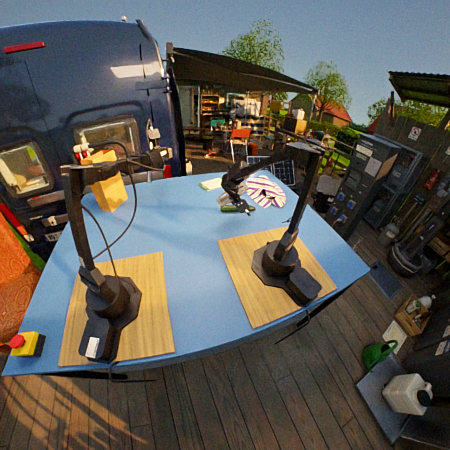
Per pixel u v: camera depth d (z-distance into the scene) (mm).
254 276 590
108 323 360
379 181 1368
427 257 1551
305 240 763
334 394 789
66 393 624
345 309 1326
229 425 677
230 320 473
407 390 571
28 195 890
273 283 562
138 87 834
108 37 567
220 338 428
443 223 1071
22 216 962
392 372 818
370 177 1360
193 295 527
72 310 400
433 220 1177
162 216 822
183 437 600
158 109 991
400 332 1069
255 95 6069
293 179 3149
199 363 984
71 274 507
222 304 511
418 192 1855
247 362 1011
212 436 621
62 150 854
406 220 2140
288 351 1071
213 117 6258
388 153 1114
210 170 3443
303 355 1040
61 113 708
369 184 1388
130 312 435
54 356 288
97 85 716
